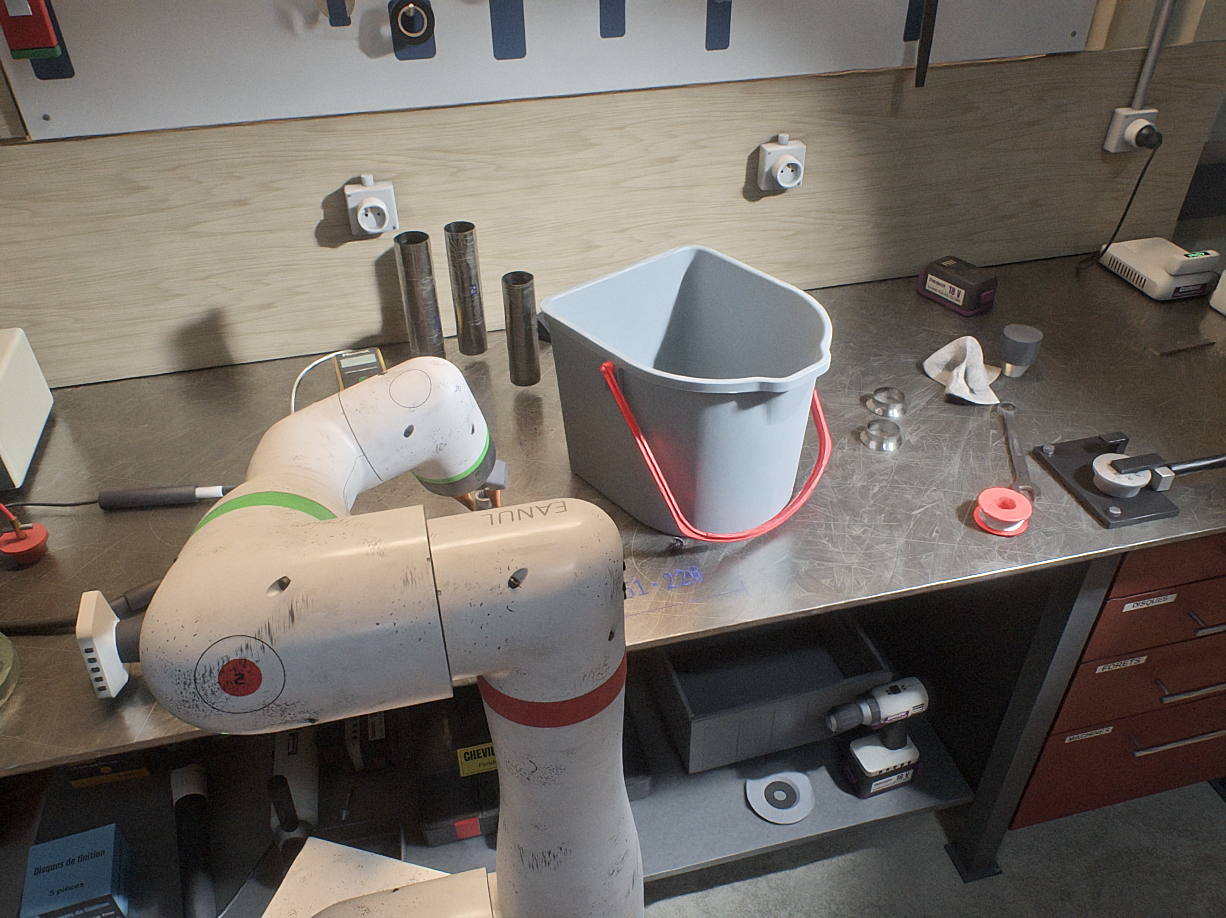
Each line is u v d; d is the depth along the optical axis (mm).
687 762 1800
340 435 952
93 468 1433
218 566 558
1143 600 1452
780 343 1352
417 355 1439
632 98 1559
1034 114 1759
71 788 1817
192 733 1055
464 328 1607
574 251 1694
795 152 1650
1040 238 1928
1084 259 1949
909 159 1750
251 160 1471
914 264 1890
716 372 1482
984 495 1314
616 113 1567
